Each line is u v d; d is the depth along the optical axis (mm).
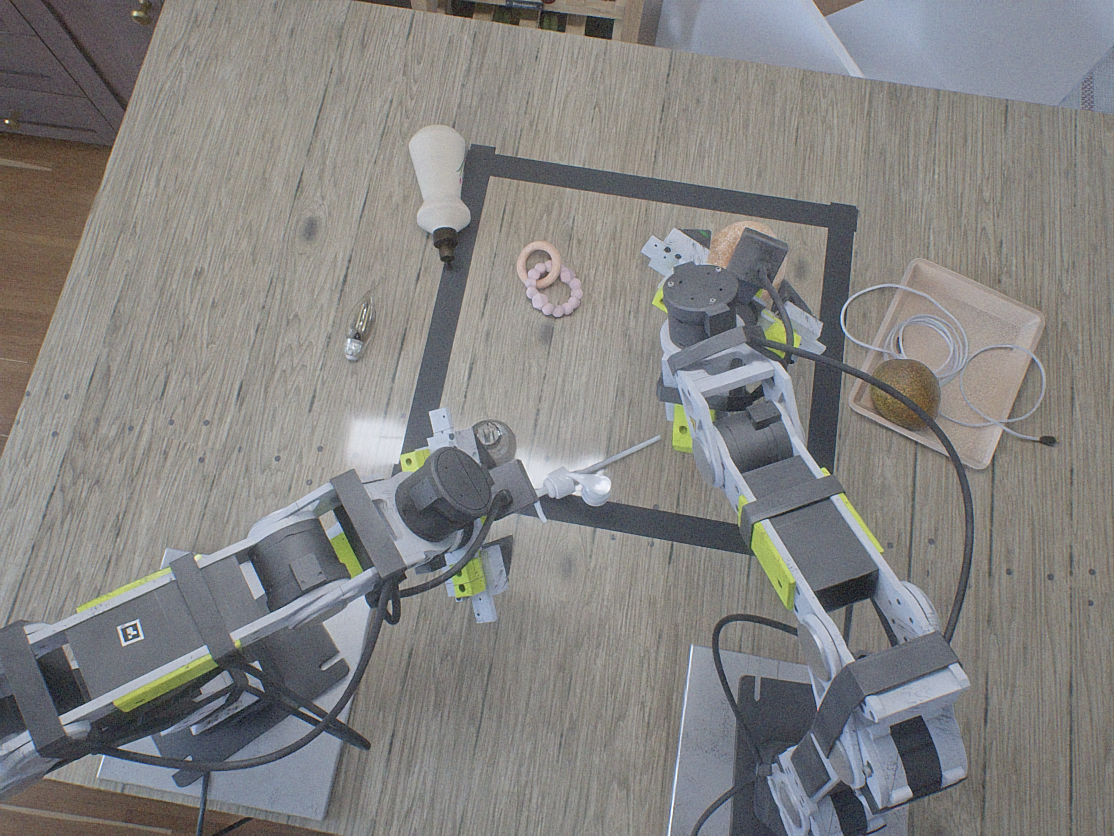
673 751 978
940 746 587
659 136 1199
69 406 1089
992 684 999
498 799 964
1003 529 1049
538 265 1117
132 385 1097
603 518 1051
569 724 986
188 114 1207
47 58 1714
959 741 589
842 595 645
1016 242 1155
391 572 622
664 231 1159
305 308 1127
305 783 954
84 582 1029
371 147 1193
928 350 1112
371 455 1072
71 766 973
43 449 1074
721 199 1172
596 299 1131
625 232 1158
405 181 1179
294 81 1222
